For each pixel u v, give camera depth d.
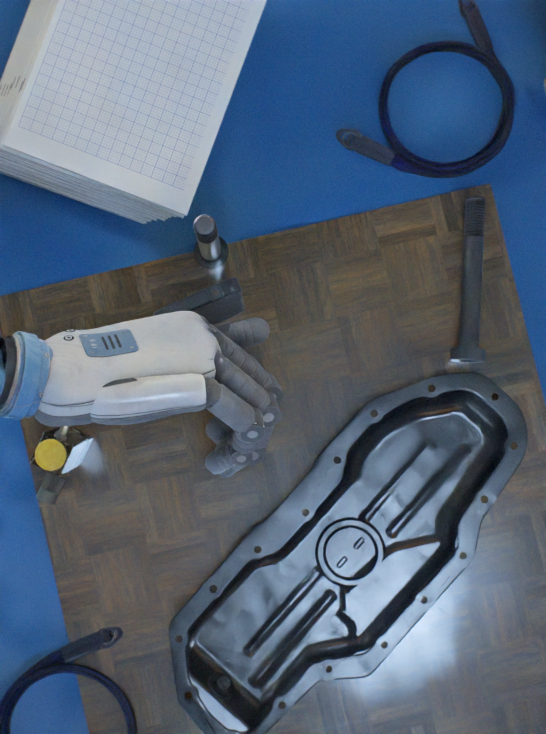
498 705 1.489
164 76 1.460
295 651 1.492
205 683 1.472
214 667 1.489
